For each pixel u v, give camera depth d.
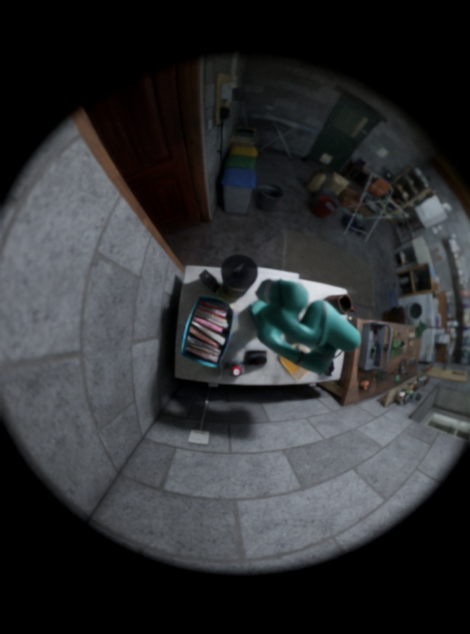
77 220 0.128
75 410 0.132
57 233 0.092
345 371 0.876
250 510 0.154
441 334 0.916
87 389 0.190
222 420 0.657
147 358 0.526
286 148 1.702
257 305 0.673
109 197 0.187
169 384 0.783
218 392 1.001
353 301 1.774
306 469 0.307
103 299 0.268
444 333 0.865
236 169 1.165
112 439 0.215
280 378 0.737
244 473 0.314
